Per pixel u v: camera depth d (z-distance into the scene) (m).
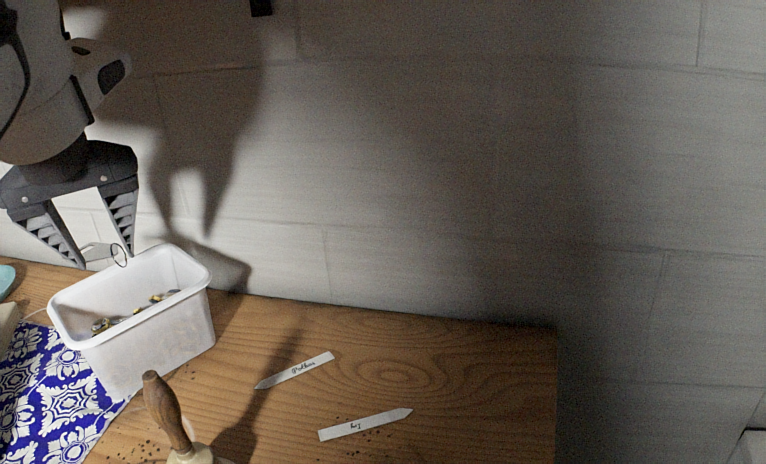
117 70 0.371
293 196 0.630
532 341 0.593
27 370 0.600
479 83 0.499
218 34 0.549
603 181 0.510
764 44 0.389
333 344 0.622
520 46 0.469
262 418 0.525
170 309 0.560
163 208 0.704
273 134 0.595
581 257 0.560
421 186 0.575
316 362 0.593
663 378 0.608
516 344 0.592
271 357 0.609
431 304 0.653
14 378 0.586
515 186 0.543
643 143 0.477
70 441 0.496
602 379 0.636
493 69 0.488
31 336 0.665
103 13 0.573
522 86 0.488
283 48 0.538
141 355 0.551
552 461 0.445
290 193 0.630
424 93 0.521
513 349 0.585
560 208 0.539
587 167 0.508
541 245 0.568
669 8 0.406
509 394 0.526
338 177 0.599
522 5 0.449
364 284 0.667
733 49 0.403
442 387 0.545
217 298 0.724
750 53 0.398
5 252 0.899
